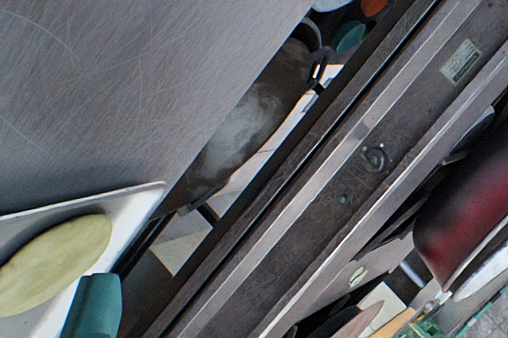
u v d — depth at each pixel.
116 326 0.275
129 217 0.706
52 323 0.754
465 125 1.828
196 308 1.944
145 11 0.515
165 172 0.714
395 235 2.276
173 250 3.180
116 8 0.491
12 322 0.708
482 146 2.012
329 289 2.105
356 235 1.840
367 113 1.750
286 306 1.888
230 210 1.951
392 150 1.793
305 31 2.137
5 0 0.418
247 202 1.934
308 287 1.875
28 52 0.462
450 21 1.684
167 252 3.147
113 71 0.538
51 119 0.527
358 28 2.916
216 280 1.917
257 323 1.957
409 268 4.216
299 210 1.871
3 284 0.616
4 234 0.588
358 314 2.348
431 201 2.069
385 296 4.057
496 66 1.663
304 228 1.885
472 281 2.390
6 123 0.495
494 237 1.985
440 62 1.733
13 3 0.424
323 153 1.789
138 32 0.526
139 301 3.136
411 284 4.868
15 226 0.591
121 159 0.637
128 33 0.519
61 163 0.576
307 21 2.001
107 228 0.678
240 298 1.962
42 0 0.439
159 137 0.656
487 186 1.977
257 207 1.879
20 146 0.524
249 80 0.701
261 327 1.914
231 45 0.631
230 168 2.326
